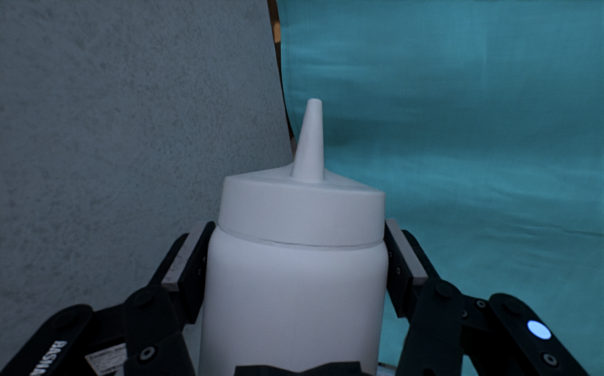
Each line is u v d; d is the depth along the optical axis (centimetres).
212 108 20.8
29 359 6.2
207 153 20.7
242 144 25.3
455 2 24.3
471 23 24.4
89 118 12.7
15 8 10.0
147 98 15.5
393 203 37.7
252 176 8.9
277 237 7.7
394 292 10.1
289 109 34.0
